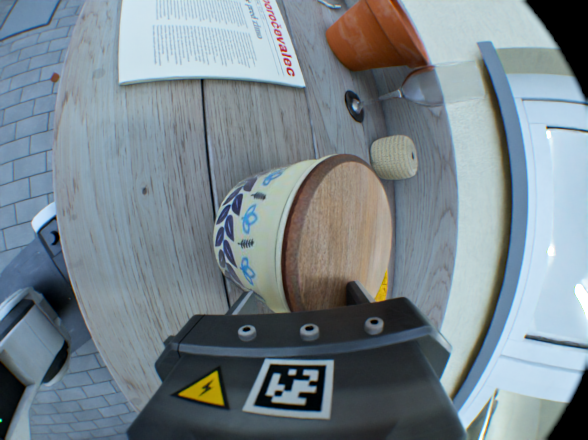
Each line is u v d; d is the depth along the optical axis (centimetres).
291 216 10.7
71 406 64.3
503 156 18.7
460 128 24.9
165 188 16.3
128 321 15.2
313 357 5.6
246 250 13.7
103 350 13.8
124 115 13.5
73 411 64.3
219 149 18.5
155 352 16.5
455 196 27.6
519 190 15.9
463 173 27.1
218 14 15.4
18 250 55.4
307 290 11.3
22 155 52.0
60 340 28.9
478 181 24.6
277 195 12.8
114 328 14.5
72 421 62.1
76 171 12.1
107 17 9.8
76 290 12.7
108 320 14.2
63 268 56.9
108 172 13.6
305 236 10.8
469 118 22.6
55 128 10.4
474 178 25.3
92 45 10.1
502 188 20.4
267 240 12.4
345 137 28.3
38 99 50.5
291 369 5.3
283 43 20.4
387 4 13.1
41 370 20.0
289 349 5.9
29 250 49.4
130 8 10.4
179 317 17.7
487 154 21.6
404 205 37.4
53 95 55.1
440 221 31.1
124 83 12.7
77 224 12.6
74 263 12.6
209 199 18.5
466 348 27.8
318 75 24.7
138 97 13.9
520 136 13.3
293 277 10.8
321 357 5.5
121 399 83.2
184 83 15.8
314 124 24.6
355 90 30.0
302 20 22.5
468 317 28.3
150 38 12.6
